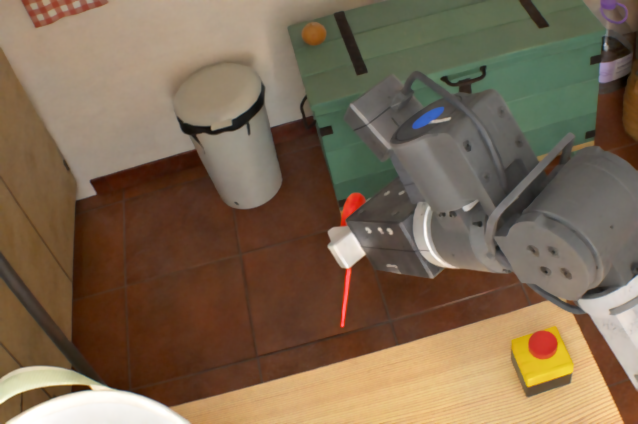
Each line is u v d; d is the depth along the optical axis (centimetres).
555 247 40.5
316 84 203.4
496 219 43.3
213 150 225.9
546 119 220.3
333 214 239.5
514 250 43.7
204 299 226.2
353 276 222.4
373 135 51.0
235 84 223.0
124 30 221.8
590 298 42.7
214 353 212.9
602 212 40.3
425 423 104.3
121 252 244.7
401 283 217.8
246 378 205.8
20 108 217.3
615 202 40.7
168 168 262.7
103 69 229.8
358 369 112.0
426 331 205.9
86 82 231.7
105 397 82.0
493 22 208.6
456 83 198.6
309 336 211.4
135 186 264.3
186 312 224.1
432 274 54.7
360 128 51.8
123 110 242.5
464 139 43.4
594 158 42.5
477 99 44.9
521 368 102.2
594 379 103.7
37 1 200.7
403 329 207.6
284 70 245.1
